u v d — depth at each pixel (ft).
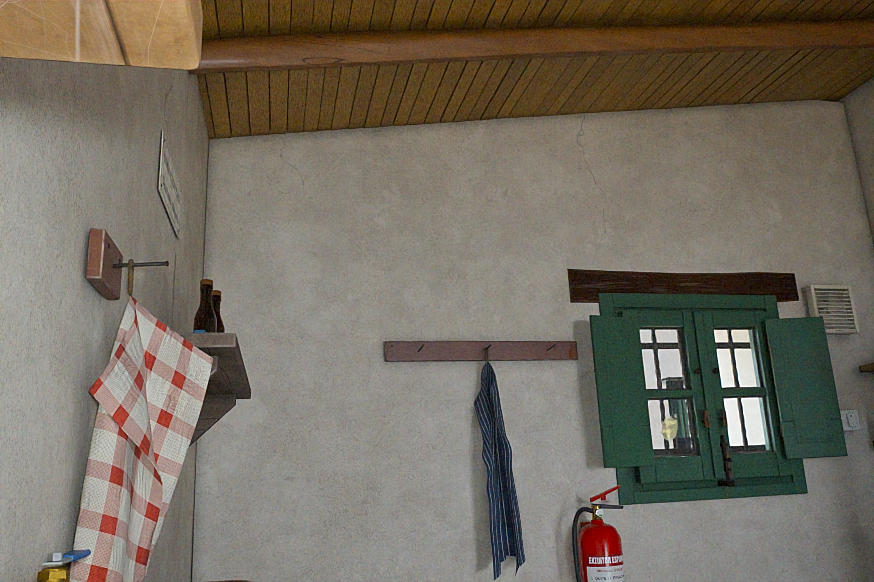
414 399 8.030
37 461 2.453
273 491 7.454
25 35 0.730
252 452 7.509
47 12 0.696
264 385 7.714
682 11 7.457
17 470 2.262
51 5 0.686
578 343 8.627
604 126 9.520
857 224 10.028
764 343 9.038
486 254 8.675
